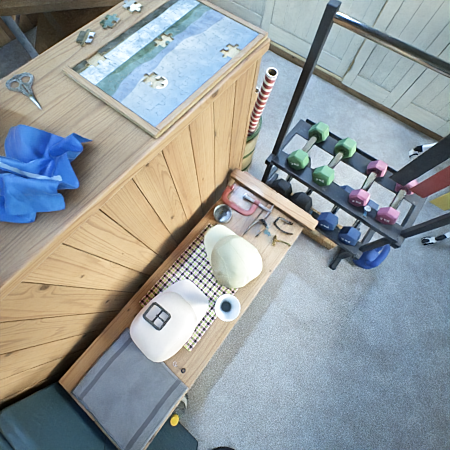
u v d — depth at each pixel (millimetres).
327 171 832
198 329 727
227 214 858
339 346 1136
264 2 1587
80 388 671
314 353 1124
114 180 388
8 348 459
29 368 582
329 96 1672
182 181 630
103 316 779
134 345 709
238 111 643
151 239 704
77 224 376
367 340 1146
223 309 705
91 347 710
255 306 1191
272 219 857
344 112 1625
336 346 1135
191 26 506
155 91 443
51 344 598
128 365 692
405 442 1014
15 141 380
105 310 760
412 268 1268
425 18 1144
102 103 443
